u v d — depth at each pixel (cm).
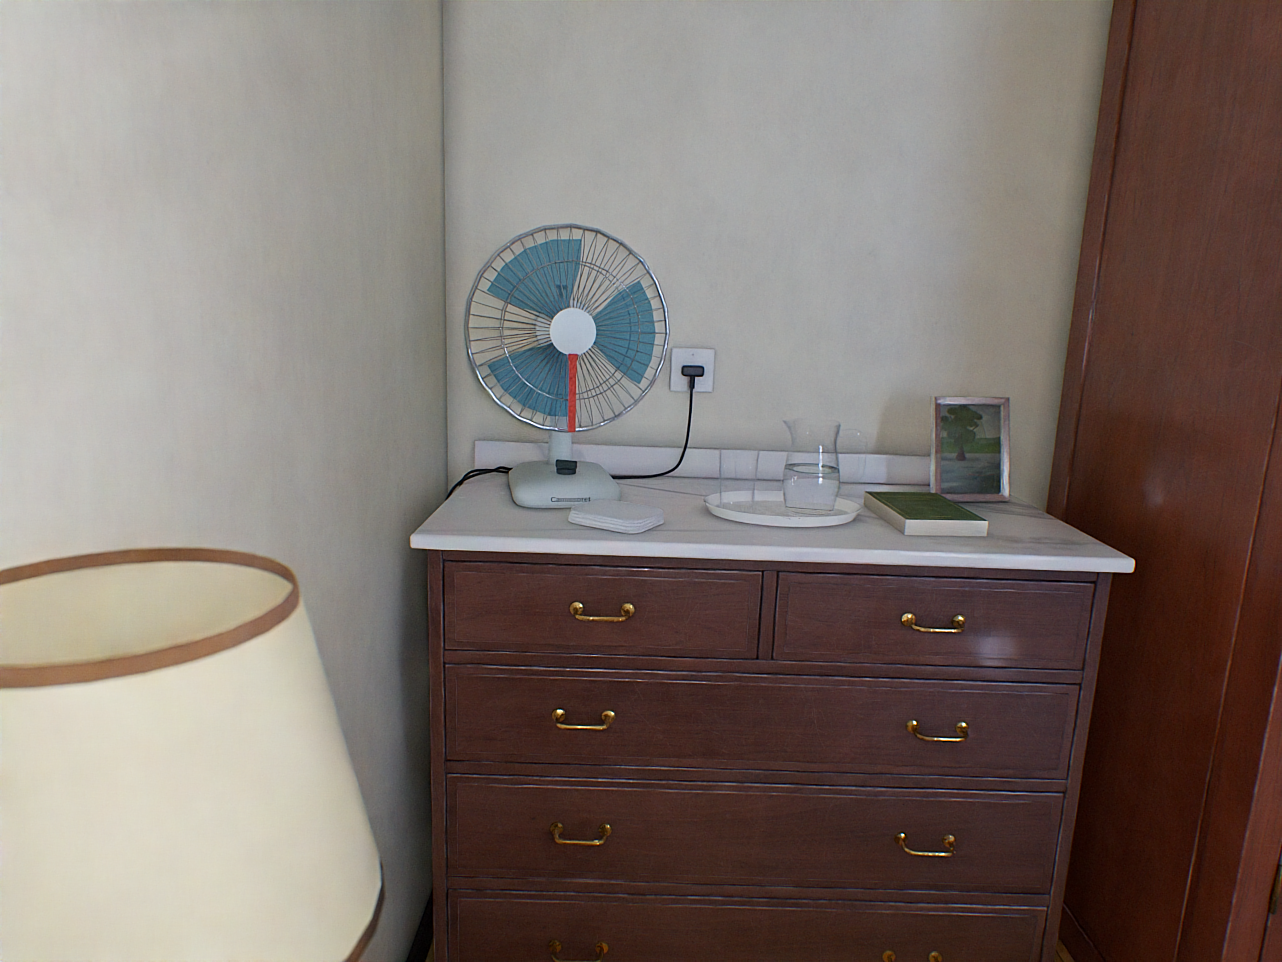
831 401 171.2
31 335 54.3
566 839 135.0
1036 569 124.6
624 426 172.2
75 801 32.1
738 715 130.8
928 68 158.9
